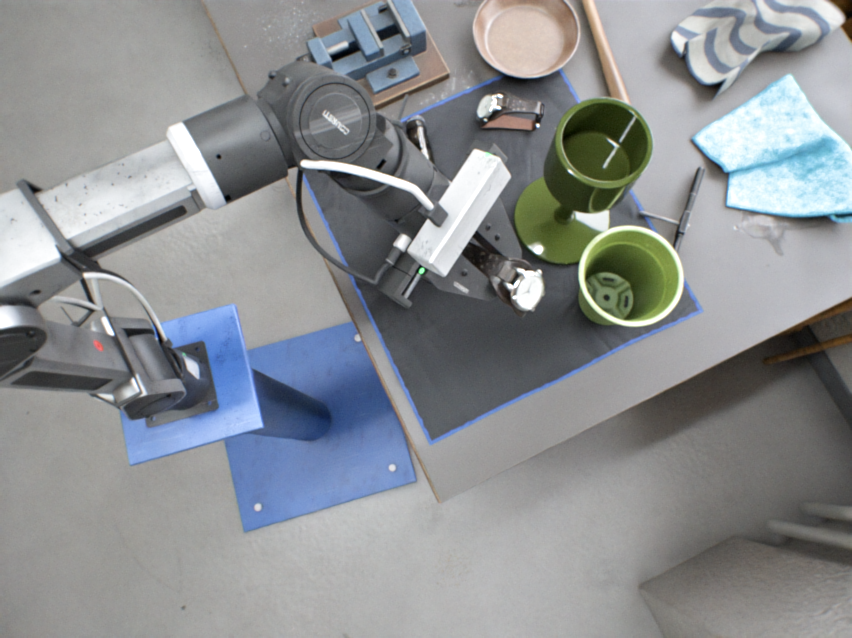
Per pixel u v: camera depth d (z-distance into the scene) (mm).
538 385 812
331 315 1720
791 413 1674
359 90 413
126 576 1583
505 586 1583
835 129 887
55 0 1908
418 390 810
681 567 1560
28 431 1653
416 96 894
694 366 819
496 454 795
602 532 1611
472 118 886
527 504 1623
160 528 1606
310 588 1580
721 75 889
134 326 663
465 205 445
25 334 395
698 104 894
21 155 1808
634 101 894
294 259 1751
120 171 396
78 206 387
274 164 414
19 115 1832
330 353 1685
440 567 1591
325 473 1623
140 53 1875
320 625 1563
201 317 817
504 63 898
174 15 1901
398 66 876
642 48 911
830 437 1662
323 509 1618
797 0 907
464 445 797
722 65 897
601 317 766
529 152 876
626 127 674
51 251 378
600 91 897
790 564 1287
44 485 1626
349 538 1604
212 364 805
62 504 1617
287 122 411
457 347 821
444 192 463
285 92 403
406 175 460
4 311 381
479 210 456
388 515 1616
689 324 830
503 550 1600
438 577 1587
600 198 658
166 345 700
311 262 1749
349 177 447
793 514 1623
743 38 906
